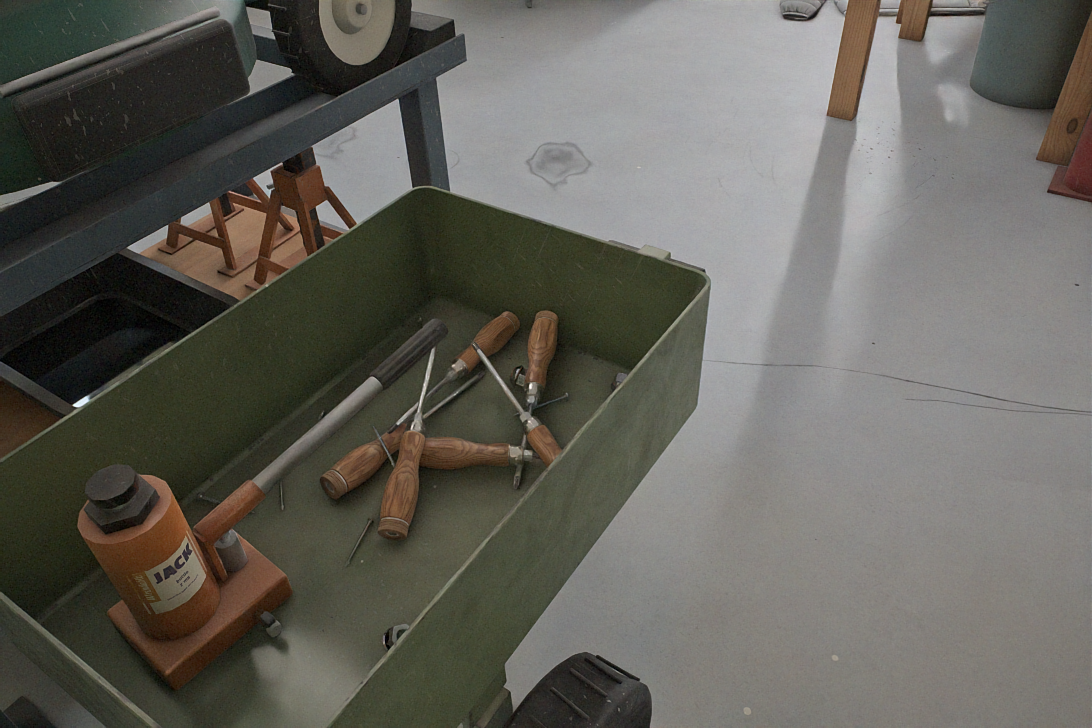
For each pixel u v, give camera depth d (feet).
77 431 2.206
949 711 3.024
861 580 3.454
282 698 2.099
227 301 3.652
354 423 2.839
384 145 6.675
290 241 4.503
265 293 2.593
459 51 3.570
